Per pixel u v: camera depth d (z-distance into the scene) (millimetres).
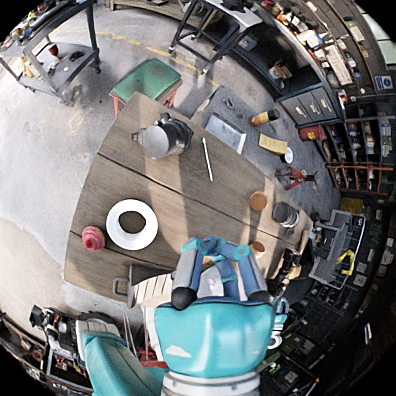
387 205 1780
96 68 692
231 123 722
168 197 379
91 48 481
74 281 279
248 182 481
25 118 510
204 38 1094
